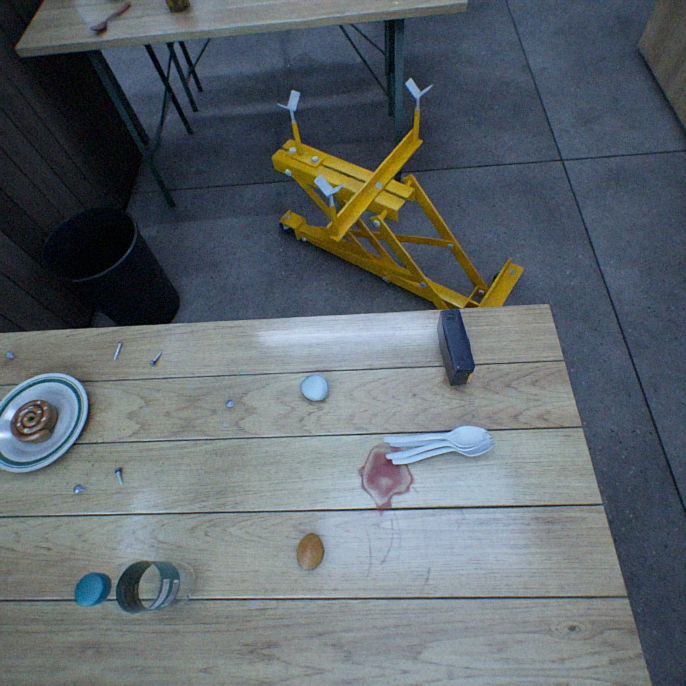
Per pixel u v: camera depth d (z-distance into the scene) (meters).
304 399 0.772
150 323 1.718
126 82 2.652
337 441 0.732
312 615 0.618
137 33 1.419
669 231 1.793
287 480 0.709
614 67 2.317
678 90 2.044
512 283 1.621
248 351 0.828
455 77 2.395
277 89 2.485
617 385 1.510
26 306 1.482
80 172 1.793
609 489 1.358
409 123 2.249
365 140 2.217
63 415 0.792
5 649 0.631
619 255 1.759
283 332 0.841
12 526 0.712
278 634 0.611
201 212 2.078
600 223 1.843
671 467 1.372
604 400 1.490
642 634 1.182
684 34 1.989
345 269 1.846
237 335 0.846
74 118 1.771
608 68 2.317
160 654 0.612
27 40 1.461
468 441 0.692
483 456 0.700
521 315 0.813
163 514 0.702
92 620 0.639
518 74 2.359
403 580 0.628
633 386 1.504
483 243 1.847
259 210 2.051
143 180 2.221
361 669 0.584
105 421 0.786
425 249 1.858
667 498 1.332
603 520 0.642
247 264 1.904
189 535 0.682
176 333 0.861
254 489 0.707
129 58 2.777
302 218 1.868
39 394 0.814
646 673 0.557
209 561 0.662
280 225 1.947
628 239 1.792
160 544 0.680
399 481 0.692
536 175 2.002
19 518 0.718
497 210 1.925
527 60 2.414
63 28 1.478
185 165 2.247
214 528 0.684
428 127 2.221
